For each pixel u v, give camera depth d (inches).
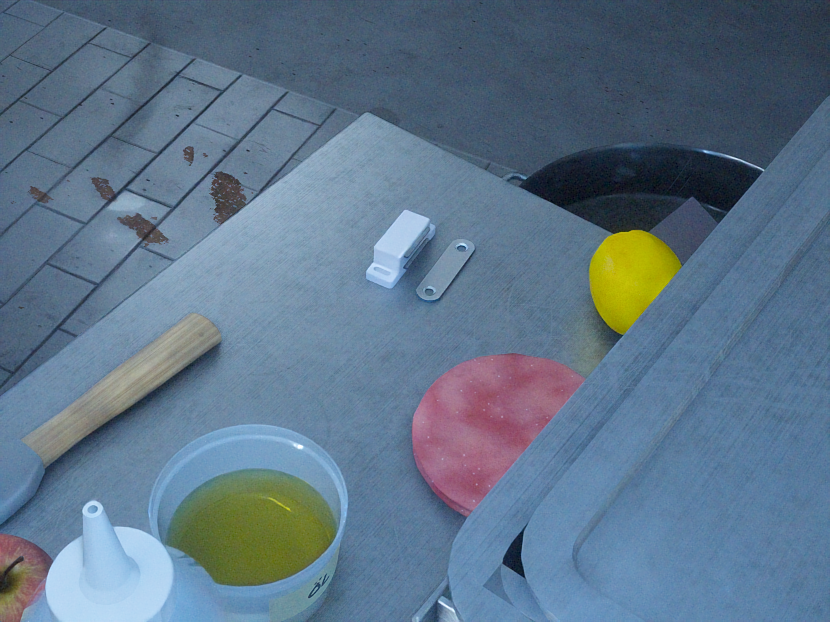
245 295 28.89
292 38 93.65
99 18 94.35
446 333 28.36
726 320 18.45
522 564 15.47
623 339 18.38
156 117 86.53
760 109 90.23
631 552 15.81
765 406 17.55
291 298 28.89
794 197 20.43
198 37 93.22
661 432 17.03
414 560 24.24
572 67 92.71
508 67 92.35
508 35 95.18
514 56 93.34
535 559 15.49
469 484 24.93
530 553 15.55
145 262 76.80
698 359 17.89
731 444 17.06
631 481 16.56
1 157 82.92
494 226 30.88
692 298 19.02
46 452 25.07
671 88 91.48
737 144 87.33
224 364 27.43
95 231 78.47
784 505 16.41
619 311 27.34
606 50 94.41
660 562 15.72
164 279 29.13
